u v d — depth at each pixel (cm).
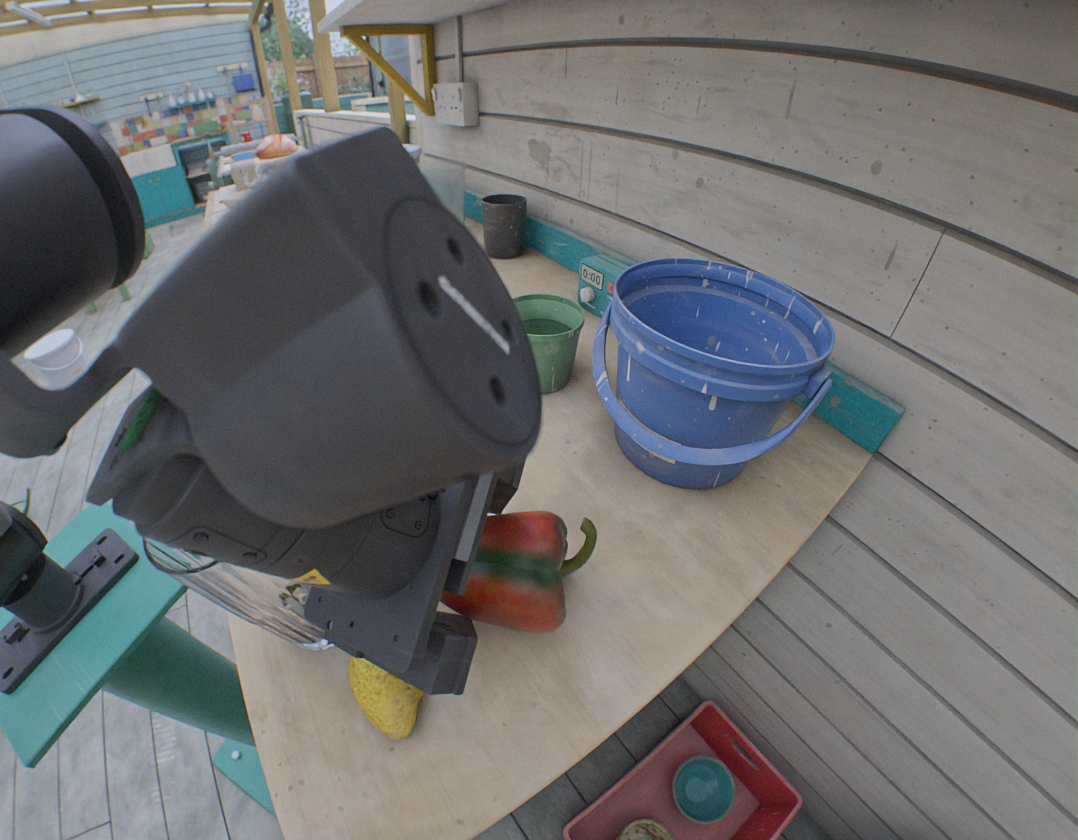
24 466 133.4
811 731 60.6
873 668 47.0
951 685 37.3
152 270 300.1
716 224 47.4
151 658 37.5
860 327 37.9
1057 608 26.4
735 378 25.6
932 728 40.3
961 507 33.4
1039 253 22.5
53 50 279.8
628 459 38.5
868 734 49.9
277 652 24.2
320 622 16.4
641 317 38.9
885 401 36.4
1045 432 25.7
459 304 7.9
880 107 28.2
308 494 7.5
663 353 27.4
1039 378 25.0
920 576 38.8
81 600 31.4
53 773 61.4
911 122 26.7
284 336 6.2
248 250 5.2
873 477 41.2
